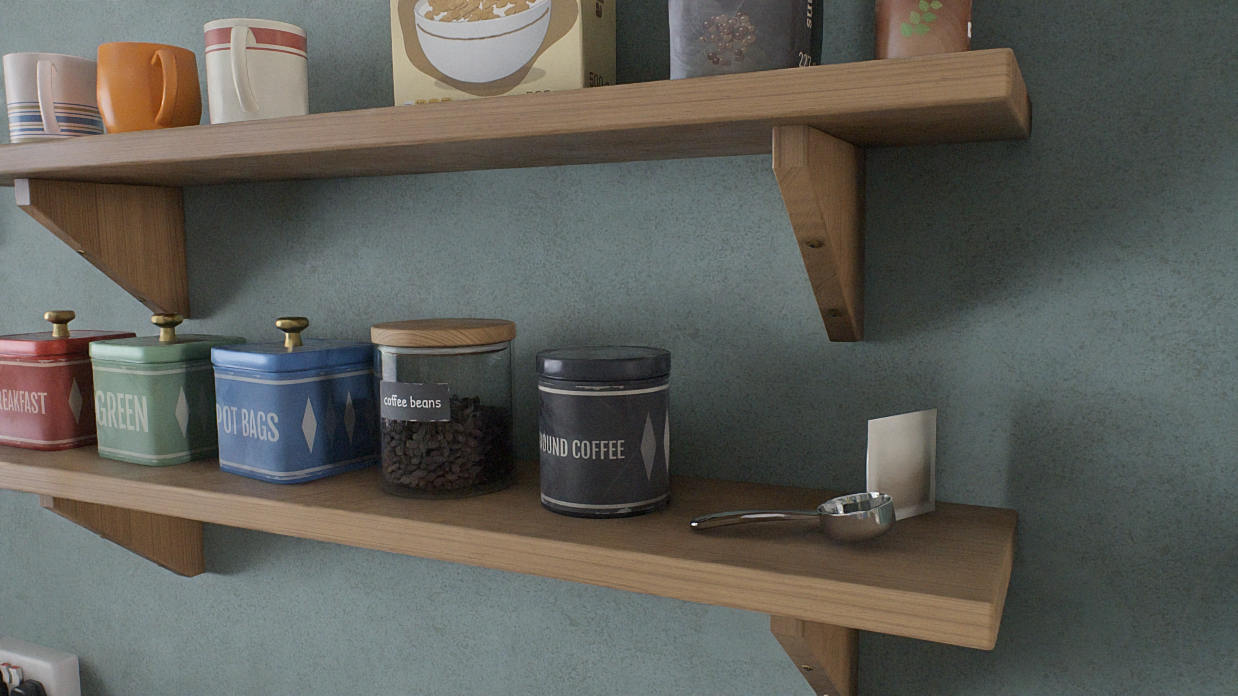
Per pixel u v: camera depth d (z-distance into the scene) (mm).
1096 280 629
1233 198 591
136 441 834
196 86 863
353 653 958
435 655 911
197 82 866
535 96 575
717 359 753
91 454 879
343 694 970
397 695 937
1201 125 595
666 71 748
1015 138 628
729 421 754
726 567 552
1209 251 600
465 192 842
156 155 725
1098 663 652
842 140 616
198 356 844
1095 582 648
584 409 643
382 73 869
